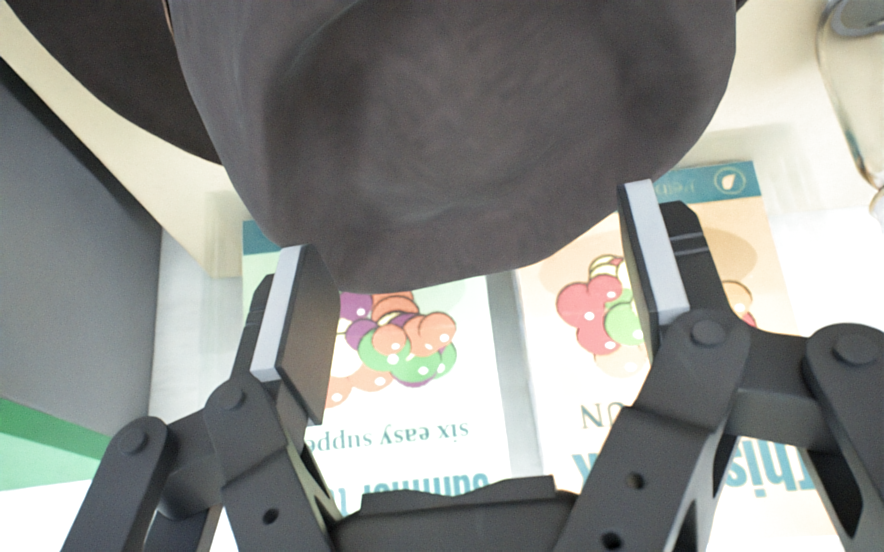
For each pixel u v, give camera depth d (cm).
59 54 27.9
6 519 47.9
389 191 21.5
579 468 38.1
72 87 32.7
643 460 9.7
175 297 53.3
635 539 9.1
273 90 16.4
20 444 36.7
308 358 15.0
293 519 10.6
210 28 17.7
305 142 19.4
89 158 45.2
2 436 34.8
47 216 39.8
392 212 23.1
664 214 14.1
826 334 10.9
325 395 15.6
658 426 10.0
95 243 44.6
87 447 41.3
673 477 9.5
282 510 10.7
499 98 18.4
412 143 19.1
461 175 20.1
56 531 47.3
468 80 18.0
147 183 40.3
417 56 17.6
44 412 37.8
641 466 9.7
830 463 11.5
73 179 43.0
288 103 17.7
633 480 9.8
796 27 33.4
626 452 9.9
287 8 14.6
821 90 38.1
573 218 22.8
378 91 18.3
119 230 48.0
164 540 13.9
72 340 40.9
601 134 21.8
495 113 18.6
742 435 12.1
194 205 42.9
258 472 11.3
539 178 22.9
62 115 34.4
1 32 29.5
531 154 20.8
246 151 18.3
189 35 19.2
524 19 17.4
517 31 17.5
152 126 32.5
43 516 47.8
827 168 45.8
